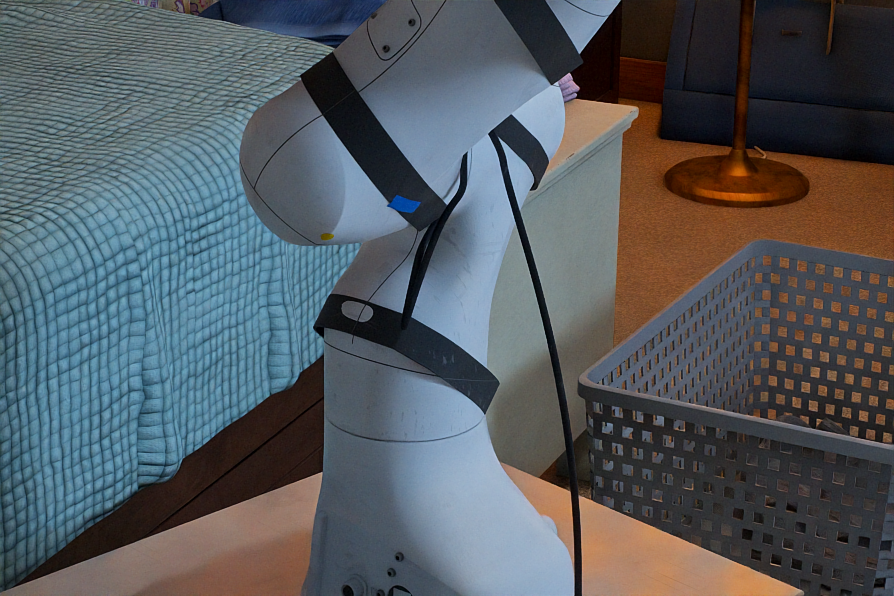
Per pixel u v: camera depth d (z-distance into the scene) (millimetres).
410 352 1469
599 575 1628
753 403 2905
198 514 2089
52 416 1771
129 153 1941
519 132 1481
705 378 2745
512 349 2520
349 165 1377
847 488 2298
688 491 2390
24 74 2183
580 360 2748
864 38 4209
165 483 2018
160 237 1886
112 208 1842
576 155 2573
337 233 1400
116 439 1868
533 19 1330
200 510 2092
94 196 1840
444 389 1493
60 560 1870
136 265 1849
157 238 1883
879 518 2294
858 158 4230
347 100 1378
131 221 1853
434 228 1470
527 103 1488
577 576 1445
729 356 2813
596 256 2744
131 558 1641
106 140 1980
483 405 1530
